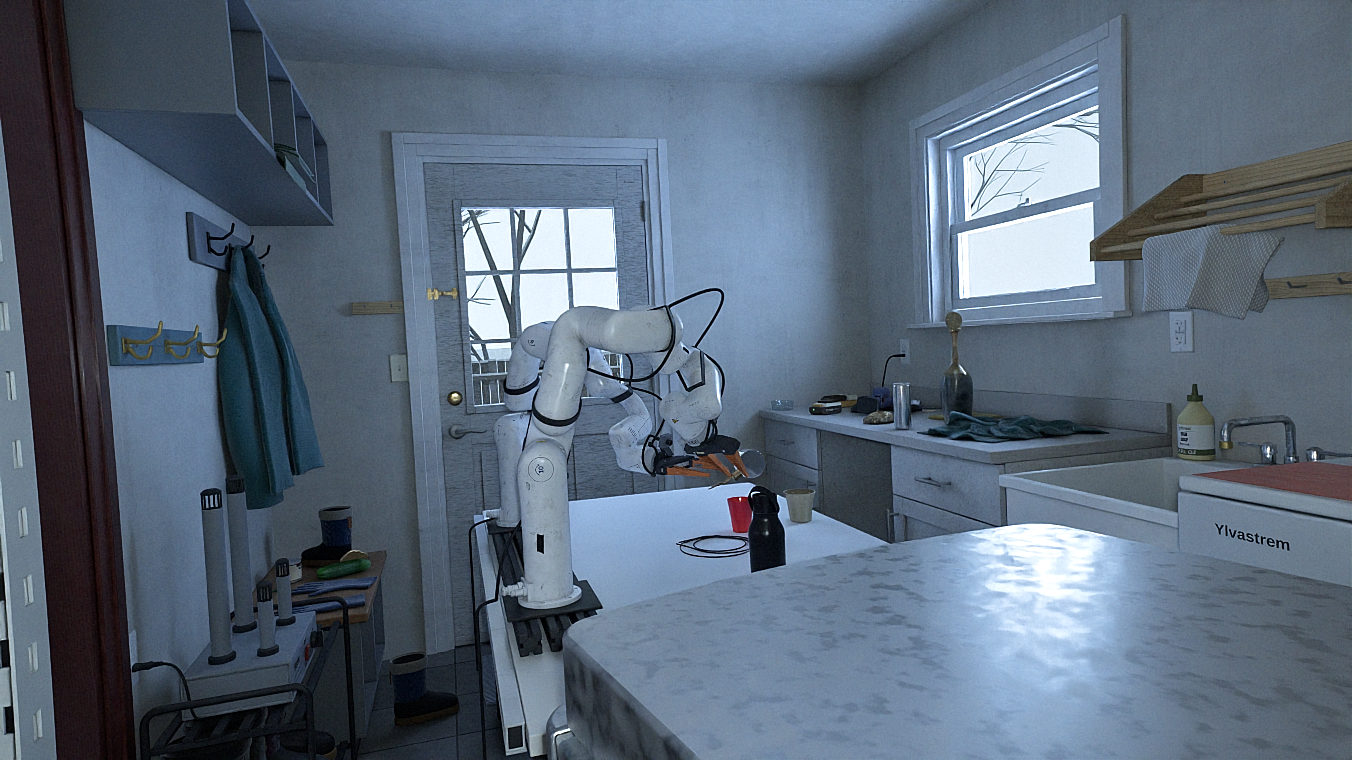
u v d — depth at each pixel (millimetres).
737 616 784
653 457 2119
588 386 2140
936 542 1017
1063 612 755
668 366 1676
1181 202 2102
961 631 719
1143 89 2293
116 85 1622
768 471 3645
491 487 3342
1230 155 2063
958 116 3060
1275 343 1982
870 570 912
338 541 2971
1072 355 2597
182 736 2023
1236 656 646
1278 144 1951
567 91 3378
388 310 3190
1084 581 841
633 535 2221
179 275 2205
